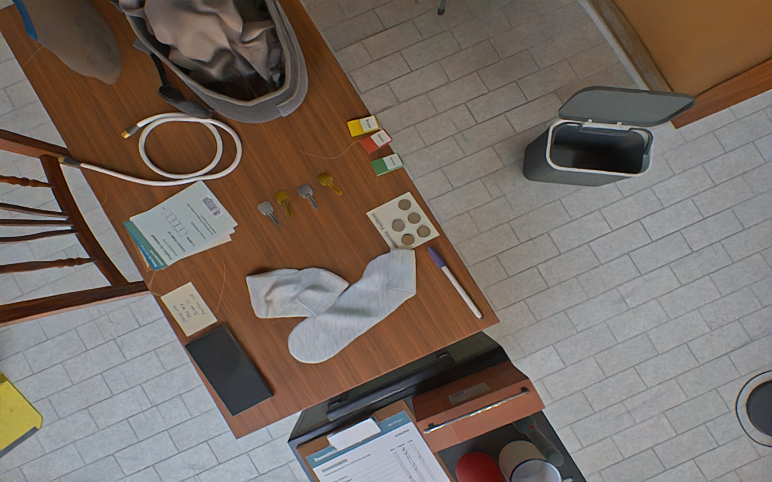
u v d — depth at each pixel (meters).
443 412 0.661
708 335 1.396
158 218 0.663
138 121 0.674
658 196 1.423
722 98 1.220
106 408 1.383
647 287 1.405
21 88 1.444
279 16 0.609
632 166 1.270
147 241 0.661
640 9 1.314
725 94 1.205
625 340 1.396
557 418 1.381
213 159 0.671
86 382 1.387
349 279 0.660
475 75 1.446
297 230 0.664
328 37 1.454
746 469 1.372
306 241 0.663
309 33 0.682
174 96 0.656
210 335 0.646
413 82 1.445
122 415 1.381
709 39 1.171
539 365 1.391
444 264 0.650
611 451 1.375
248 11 0.601
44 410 1.382
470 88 1.444
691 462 1.373
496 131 1.435
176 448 1.376
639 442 1.377
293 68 0.594
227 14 0.533
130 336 1.396
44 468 1.372
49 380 1.388
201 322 0.655
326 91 0.677
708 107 1.277
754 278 1.407
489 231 1.416
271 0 0.595
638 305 1.402
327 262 0.662
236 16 0.540
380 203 0.667
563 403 1.384
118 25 0.683
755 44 1.072
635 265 1.410
